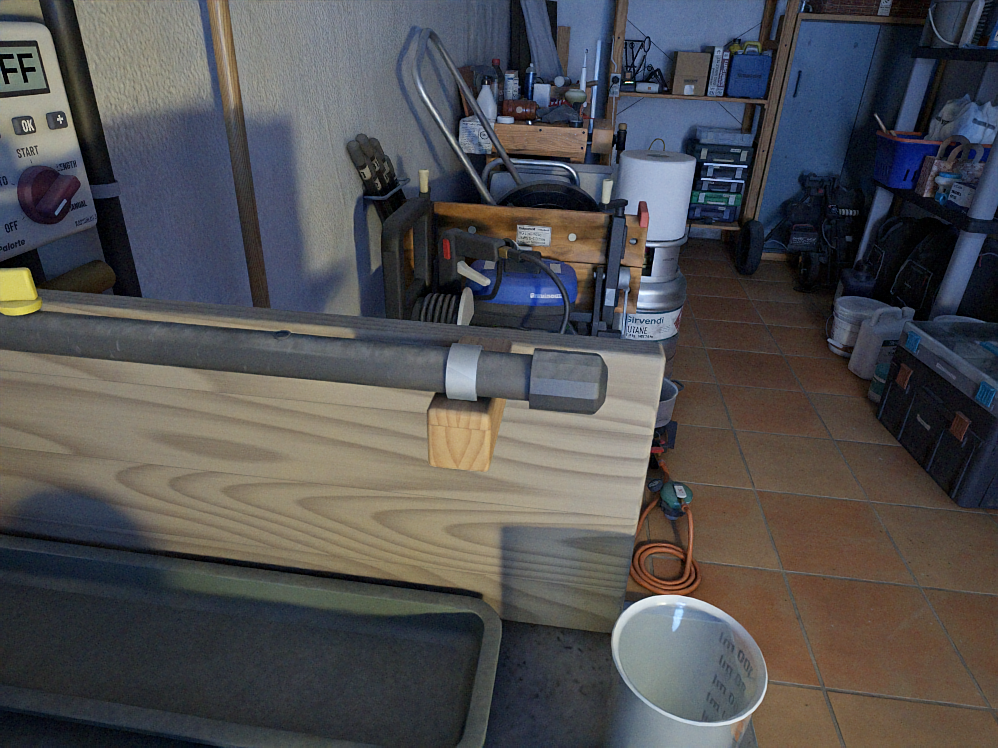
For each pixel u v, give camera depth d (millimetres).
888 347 2421
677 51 3552
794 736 1184
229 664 308
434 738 279
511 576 325
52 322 227
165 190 767
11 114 447
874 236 3136
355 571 338
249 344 219
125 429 314
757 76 3345
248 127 944
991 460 1717
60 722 282
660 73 3590
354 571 338
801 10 3327
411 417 289
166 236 778
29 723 281
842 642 1378
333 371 216
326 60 1190
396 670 309
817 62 3352
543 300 1405
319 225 1228
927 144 2644
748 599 1478
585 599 326
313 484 314
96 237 632
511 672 314
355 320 282
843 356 2671
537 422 281
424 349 216
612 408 273
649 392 267
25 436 325
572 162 2443
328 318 282
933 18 2698
